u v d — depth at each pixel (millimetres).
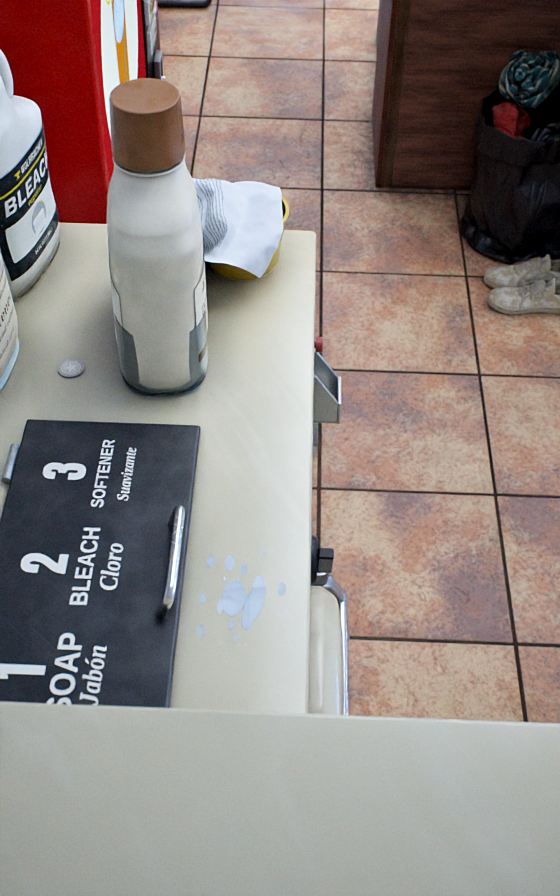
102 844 564
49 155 1877
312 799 582
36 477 946
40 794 582
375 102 3942
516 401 3086
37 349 1069
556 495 2852
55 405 1016
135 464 958
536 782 591
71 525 910
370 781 590
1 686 806
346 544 2730
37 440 975
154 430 986
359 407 3060
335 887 551
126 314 963
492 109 3324
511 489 2862
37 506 924
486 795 585
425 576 2667
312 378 1048
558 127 3268
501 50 3433
